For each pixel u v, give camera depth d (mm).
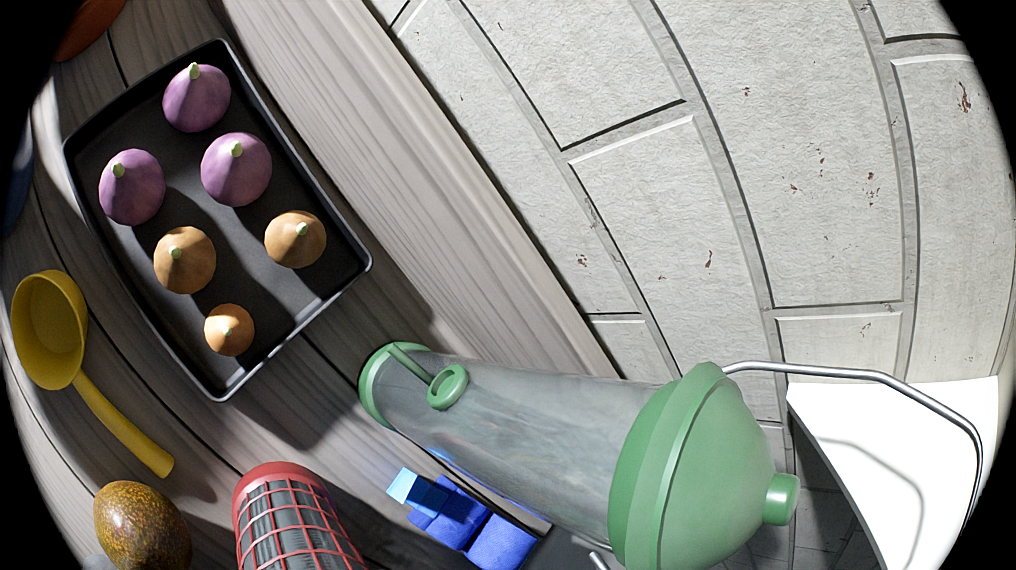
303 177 239
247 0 162
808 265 134
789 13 78
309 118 219
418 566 281
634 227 183
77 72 113
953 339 92
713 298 182
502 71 162
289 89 208
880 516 91
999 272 57
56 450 102
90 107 133
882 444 115
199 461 187
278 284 235
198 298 198
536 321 228
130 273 165
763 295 160
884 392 132
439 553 296
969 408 79
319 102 199
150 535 107
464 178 180
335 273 263
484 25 148
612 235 196
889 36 58
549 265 246
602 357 239
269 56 194
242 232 220
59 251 126
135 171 139
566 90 151
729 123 119
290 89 208
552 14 128
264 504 169
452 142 177
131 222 151
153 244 177
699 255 170
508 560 283
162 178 165
